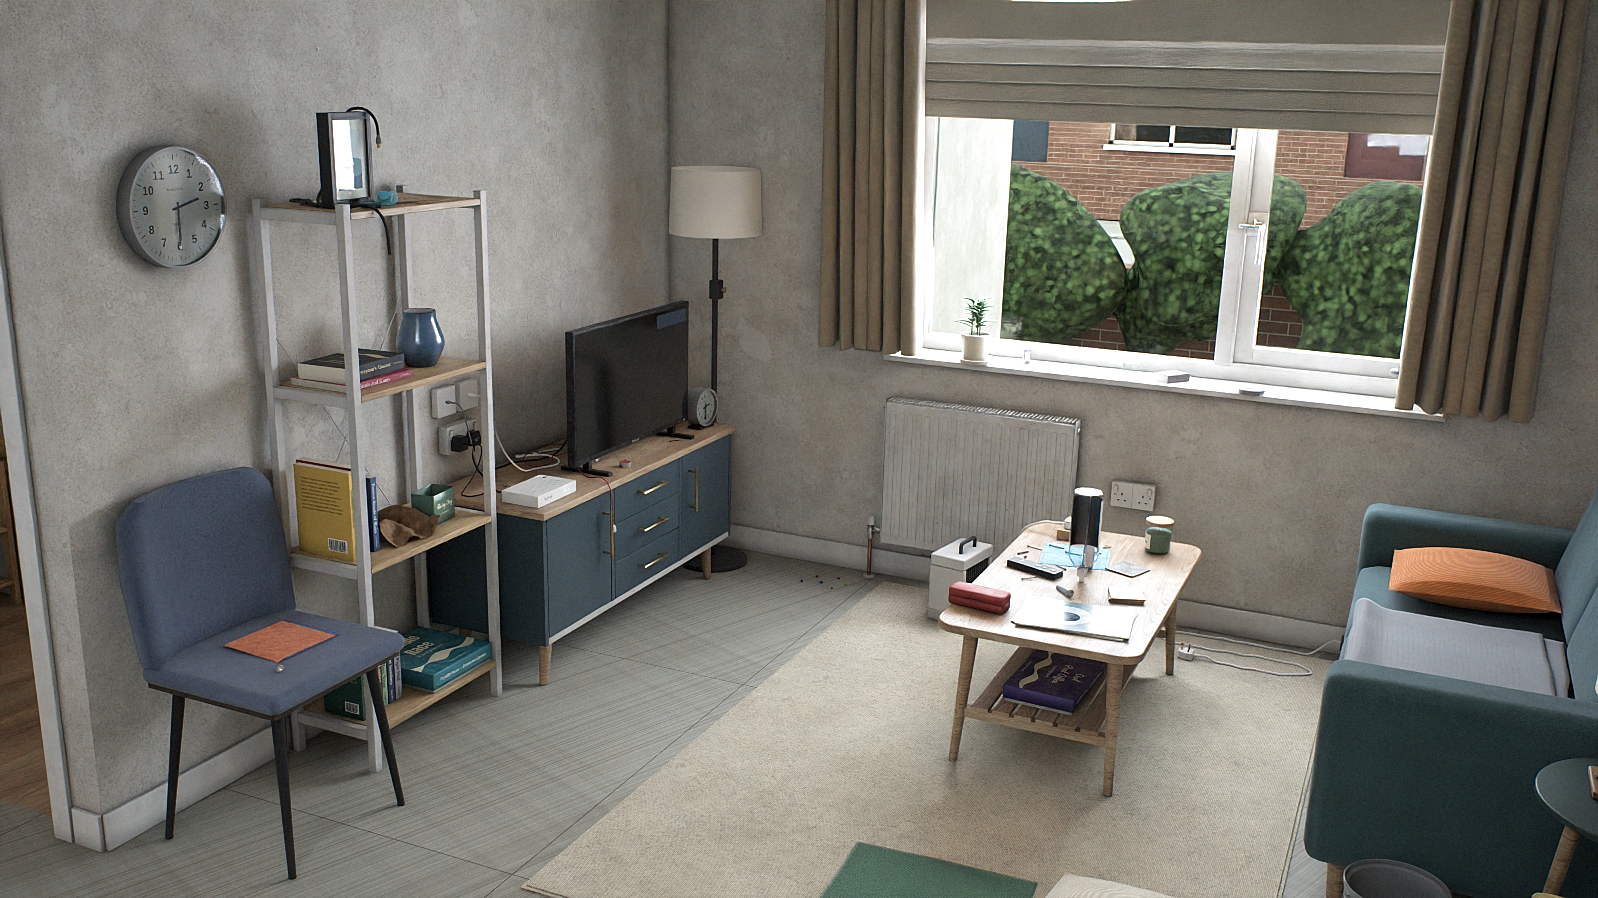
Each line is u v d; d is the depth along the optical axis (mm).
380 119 3906
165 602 3325
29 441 3153
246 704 3164
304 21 3606
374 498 3733
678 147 5333
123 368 3243
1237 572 4816
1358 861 3014
